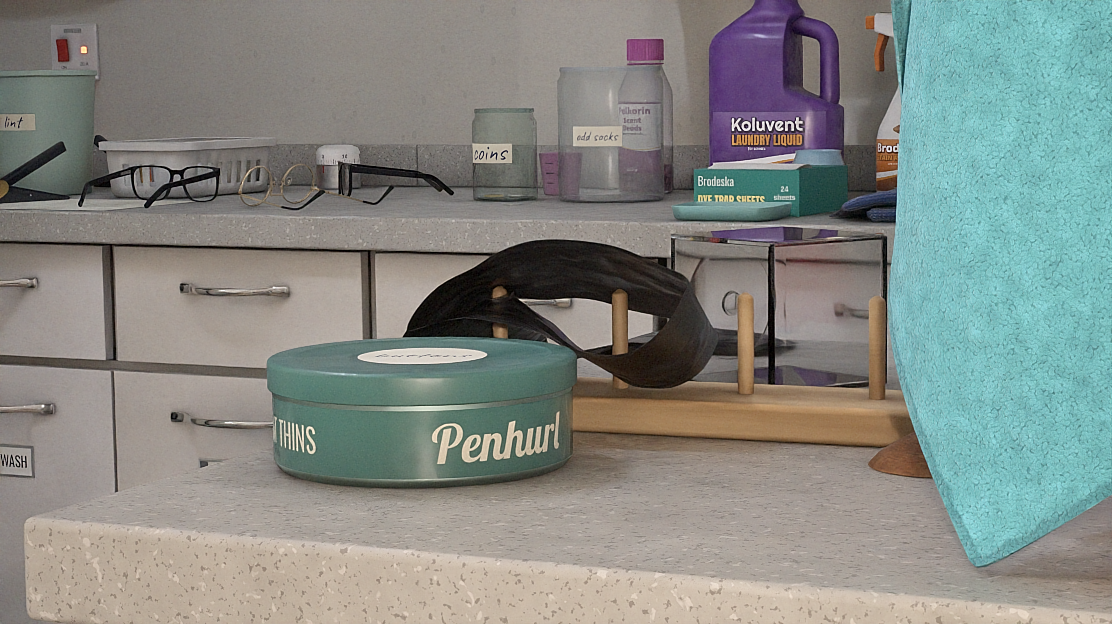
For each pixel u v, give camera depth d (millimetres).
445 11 3191
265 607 764
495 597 725
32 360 2807
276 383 877
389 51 3236
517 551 736
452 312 1028
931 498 819
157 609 783
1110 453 671
